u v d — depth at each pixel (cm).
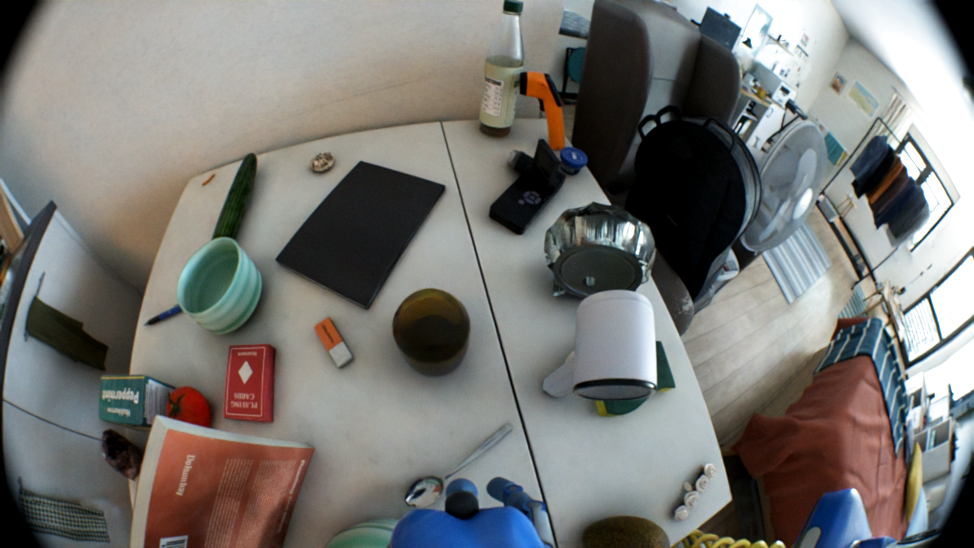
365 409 29.4
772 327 127.2
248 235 39.4
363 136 54.0
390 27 41.2
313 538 20.5
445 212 44.9
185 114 36.5
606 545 19.4
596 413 31.5
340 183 45.2
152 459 7.1
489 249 42.1
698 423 30.9
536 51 51.6
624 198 99.5
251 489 15.3
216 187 44.5
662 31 59.2
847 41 115.7
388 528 20.0
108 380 16.2
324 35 38.2
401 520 11.2
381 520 22.0
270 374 28.6
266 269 36.7
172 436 8.5
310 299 35.3
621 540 18.9
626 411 29.2
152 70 24.5
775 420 63.6
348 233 40.1
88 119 18.9
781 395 99.5
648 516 24.6
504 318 36.9
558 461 28.3
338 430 27.7
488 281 39.4
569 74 195.5
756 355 116.8
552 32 48.1
